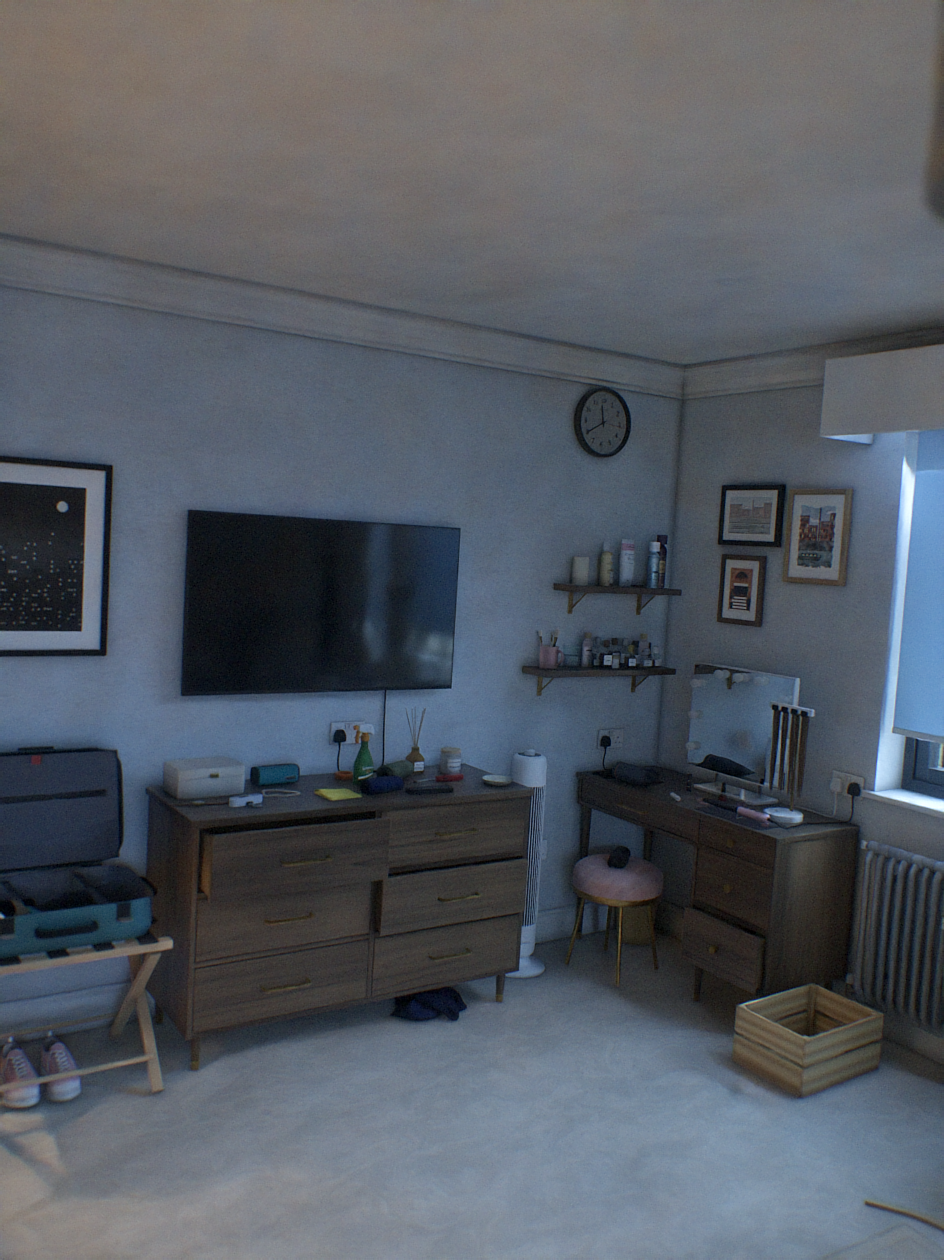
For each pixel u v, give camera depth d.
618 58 1.878
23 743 3.566
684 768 4.988
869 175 2.367
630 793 4.558
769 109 2.053
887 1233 2.857
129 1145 3.069
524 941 4.464
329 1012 4.000
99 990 3.769
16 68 2.069
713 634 4.844
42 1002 3.665
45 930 3.112
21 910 3.118
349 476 4.124
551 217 2.802
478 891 3.967
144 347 3.660
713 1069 3.732
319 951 3.674
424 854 3.871
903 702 4.088
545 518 4.650
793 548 4.453
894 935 3.892
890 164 2.296
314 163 2.500
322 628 4.059
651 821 4.474
